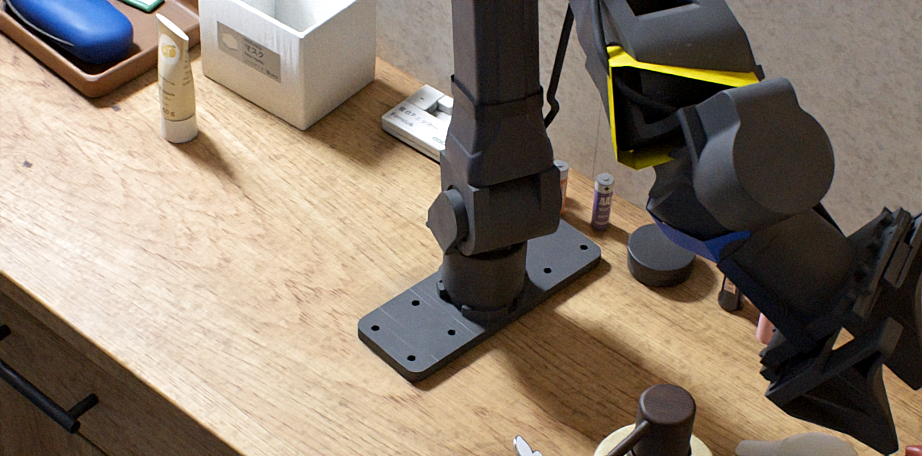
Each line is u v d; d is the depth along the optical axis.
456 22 1.276
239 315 1.422
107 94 1.606
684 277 1.459
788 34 1.322
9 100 1.596
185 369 1.380
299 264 1.464
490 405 1.365
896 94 1.282
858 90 1.304
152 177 1.531
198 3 1.676
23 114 1.583
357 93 1.618
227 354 1.392
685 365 1.400
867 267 0.994
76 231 1.482
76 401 1.514
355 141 1.572
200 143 1.564
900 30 1.251
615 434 1.158
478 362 1.396
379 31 1.639
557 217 1.340
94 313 1.417
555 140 1.555
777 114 0.939
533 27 1.257
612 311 1.439
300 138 1.572
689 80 1.005
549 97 1.283
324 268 1.462
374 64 1.618
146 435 1.455
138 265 1.456
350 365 1.389
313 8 1.629
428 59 1.613
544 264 1.458
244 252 1.471
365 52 1.597
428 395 1.370
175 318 1.417
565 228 1.488
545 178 1.318
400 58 1.639
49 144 1.556
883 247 1.000
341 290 1.445
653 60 0.997
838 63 1.304
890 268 0.991
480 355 1.401
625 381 1.387
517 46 1.257
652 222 1.513
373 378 1.380
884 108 1.296
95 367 1.454
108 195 1.513
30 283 1.438
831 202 1.378
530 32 1.258
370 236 1.489
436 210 1.362
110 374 1.406
